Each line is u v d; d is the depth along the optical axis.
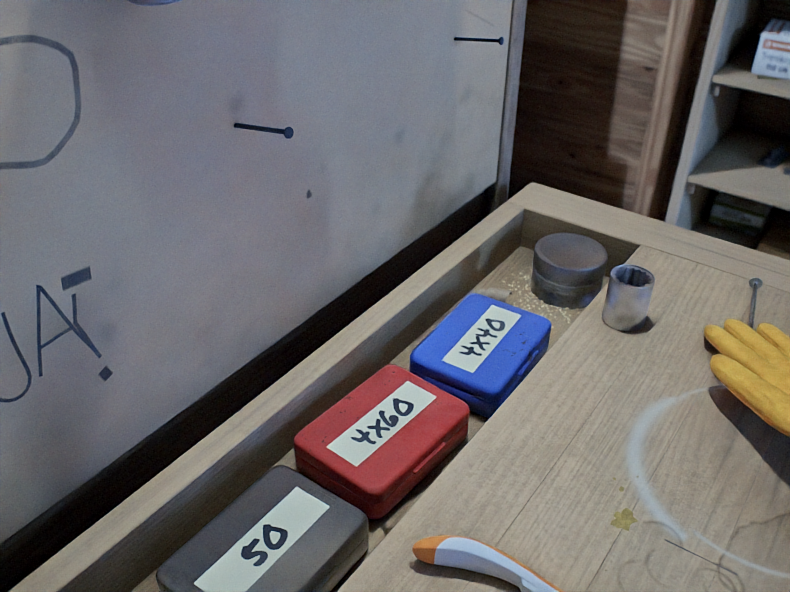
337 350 0.574
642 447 0.495
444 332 0.619
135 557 0.448
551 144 2.063
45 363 0.410
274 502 0.474
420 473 0.519
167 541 0.469
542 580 0.398
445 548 0.409
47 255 0.388
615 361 0.567
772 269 0.674
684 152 1.420
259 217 0.515
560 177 2.095
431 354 0.596
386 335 0.614
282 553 0.443
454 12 0.628
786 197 1.373
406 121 0.625
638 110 1.875
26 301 0.387
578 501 0.458
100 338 0.436
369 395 0.556
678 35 1.632
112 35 0.375
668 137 1.780
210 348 0.520
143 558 0.455
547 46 1.935
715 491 0.465
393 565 0.420
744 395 0.493
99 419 0.457
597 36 1.846
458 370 0.580
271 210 0.523
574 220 0.743
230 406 0.582
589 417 0.518
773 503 0.457
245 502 0.474
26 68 0.344
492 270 0.751
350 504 0.475
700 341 0.588
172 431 0.536
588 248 0.706
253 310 0.545
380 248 0.661
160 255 0.453
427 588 0.408
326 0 0.495
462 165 0.734
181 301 0.481
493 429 0.508
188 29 0.412
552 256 0.694
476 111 0.720
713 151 1.535
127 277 0.438
